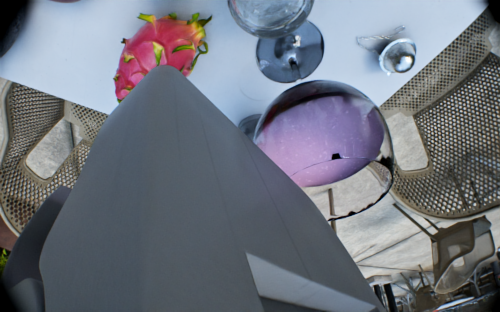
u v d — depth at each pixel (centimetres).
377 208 227.6
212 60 32.2
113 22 27.3
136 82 24.4
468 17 27.6
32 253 5.9
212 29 29.0
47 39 27.6
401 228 271.0
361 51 31.9
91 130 77.8
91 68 31.6
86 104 36.1
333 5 27.3
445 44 30.9
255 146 7.4
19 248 5.6
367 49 31.3
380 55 30.1
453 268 193.7
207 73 33.6
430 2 26.6
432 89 71.4
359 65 33.6
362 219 244.3
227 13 27.7
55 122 70.2
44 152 147.0
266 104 38.2
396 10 27.6
